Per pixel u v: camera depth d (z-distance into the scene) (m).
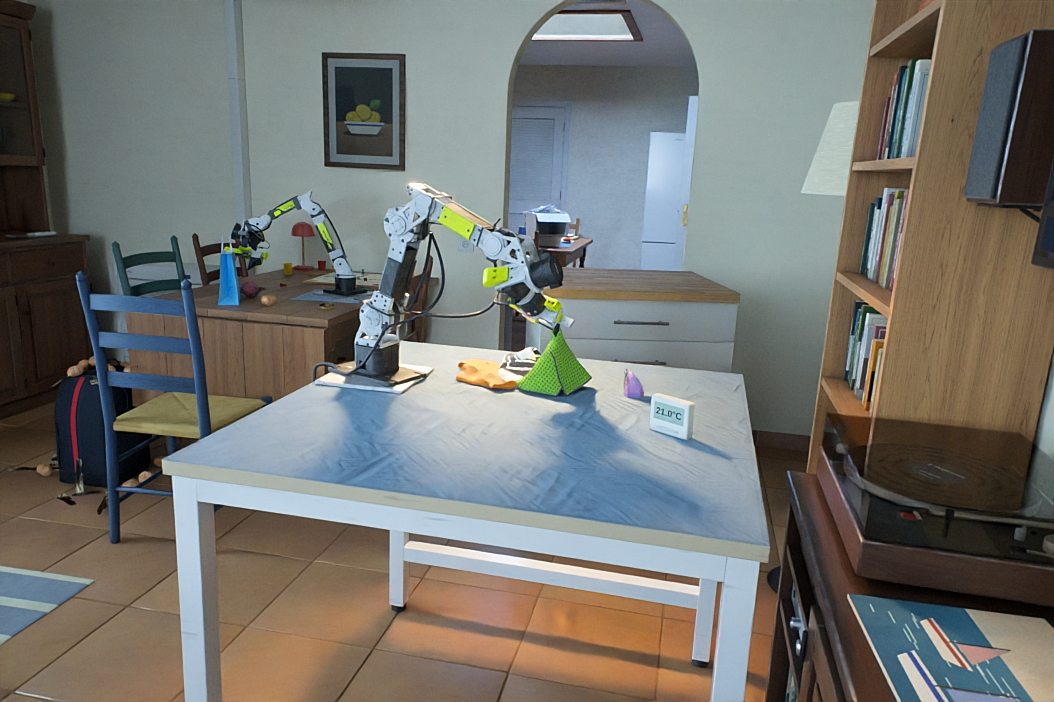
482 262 4.124
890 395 1.579
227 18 4.062
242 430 1.456
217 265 4.464
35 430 3.793
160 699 1.977
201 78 4.248
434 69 3.955
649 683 2.110
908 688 0.937
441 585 2.547
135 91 4.352
